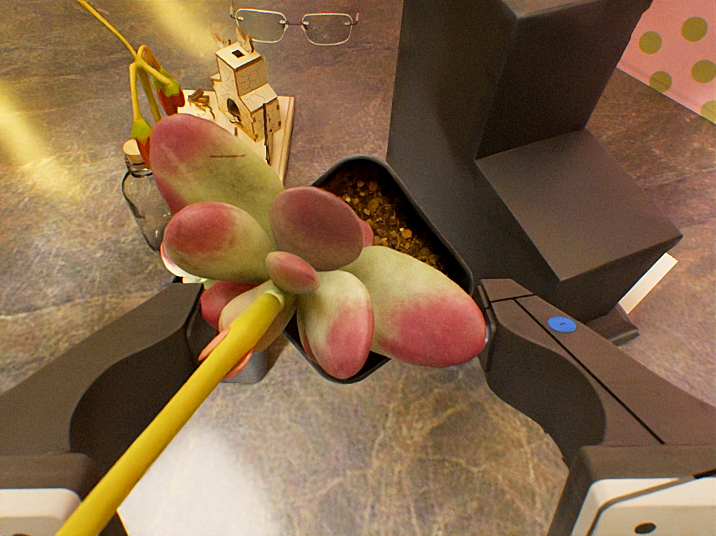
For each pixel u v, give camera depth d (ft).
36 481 0.242
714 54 1.651
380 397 1.186
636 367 0.354
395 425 1.154
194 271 0.385
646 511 0.233
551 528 0.294
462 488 1.090
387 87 1.772
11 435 0.304
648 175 1.615
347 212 0.380
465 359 0.416
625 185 1.058
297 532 1.029
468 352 0.412
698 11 1.617
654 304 1.362
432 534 1.041
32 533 0.235
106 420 0.363
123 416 0.381
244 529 1.027
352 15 1.989
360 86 1.767
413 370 1.226
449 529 1.047
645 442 0.297
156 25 1.888
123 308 1.271
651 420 0.311
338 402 1.175
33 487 0.239
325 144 1.610
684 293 1.385
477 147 1.051
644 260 1.023
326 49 1.867
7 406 0.325
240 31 1.367
